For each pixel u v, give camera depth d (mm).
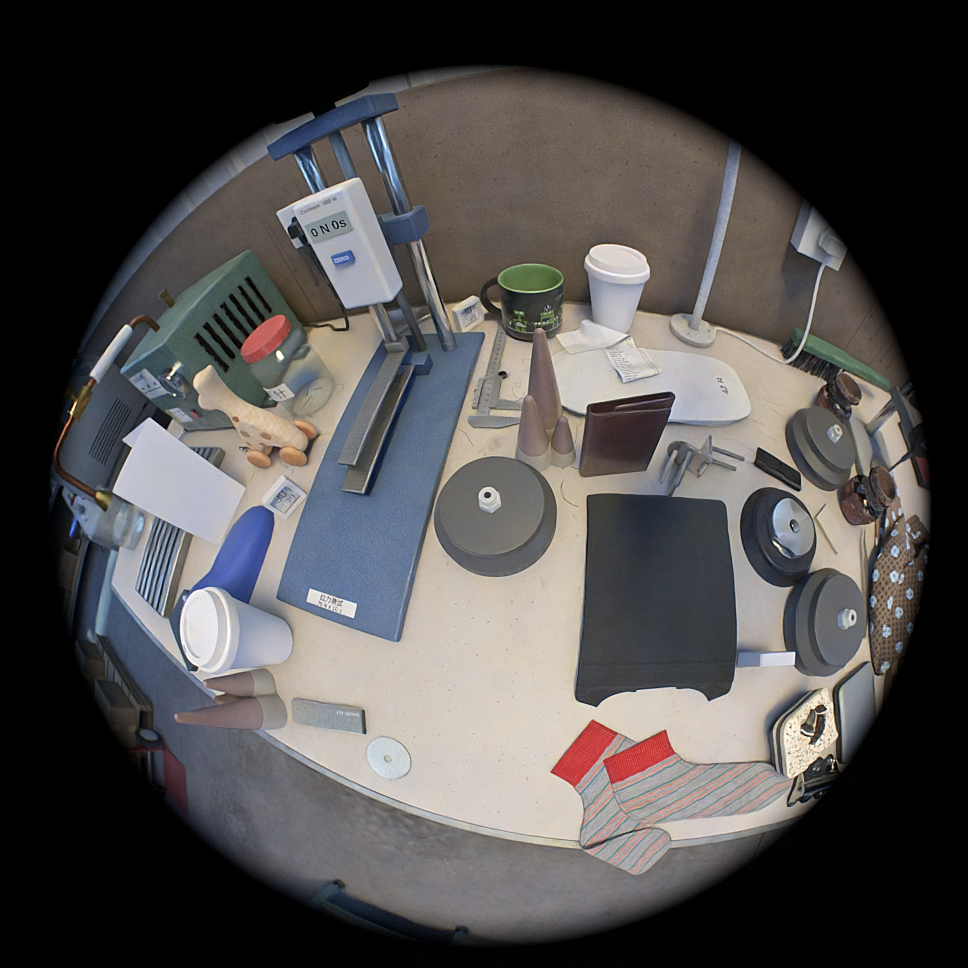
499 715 280
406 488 379
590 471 347
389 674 311
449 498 328
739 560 295
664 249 353
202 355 349
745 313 392
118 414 724
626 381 379
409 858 737
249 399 468
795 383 366
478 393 425
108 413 674
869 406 322
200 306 313
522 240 405
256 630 273
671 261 367
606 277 344
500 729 274
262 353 352
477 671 301
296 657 330
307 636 339
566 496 357
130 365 319
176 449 309
